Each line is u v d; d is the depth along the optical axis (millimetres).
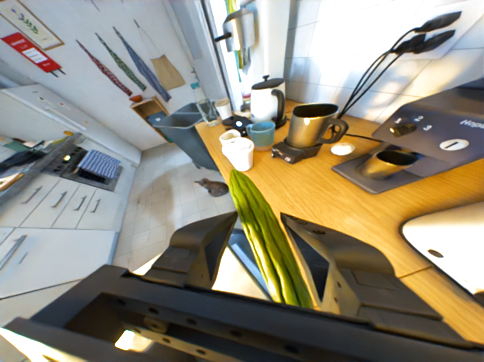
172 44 1487
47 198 958
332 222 253
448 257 161
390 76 334
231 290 269
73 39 1263
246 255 700
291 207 293
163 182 1746
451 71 259
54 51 1290
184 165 1900
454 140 152
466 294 164
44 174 1019
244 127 528
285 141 389
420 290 174
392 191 265
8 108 1152
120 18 1241
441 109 152
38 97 1272
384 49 318
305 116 332
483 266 137
